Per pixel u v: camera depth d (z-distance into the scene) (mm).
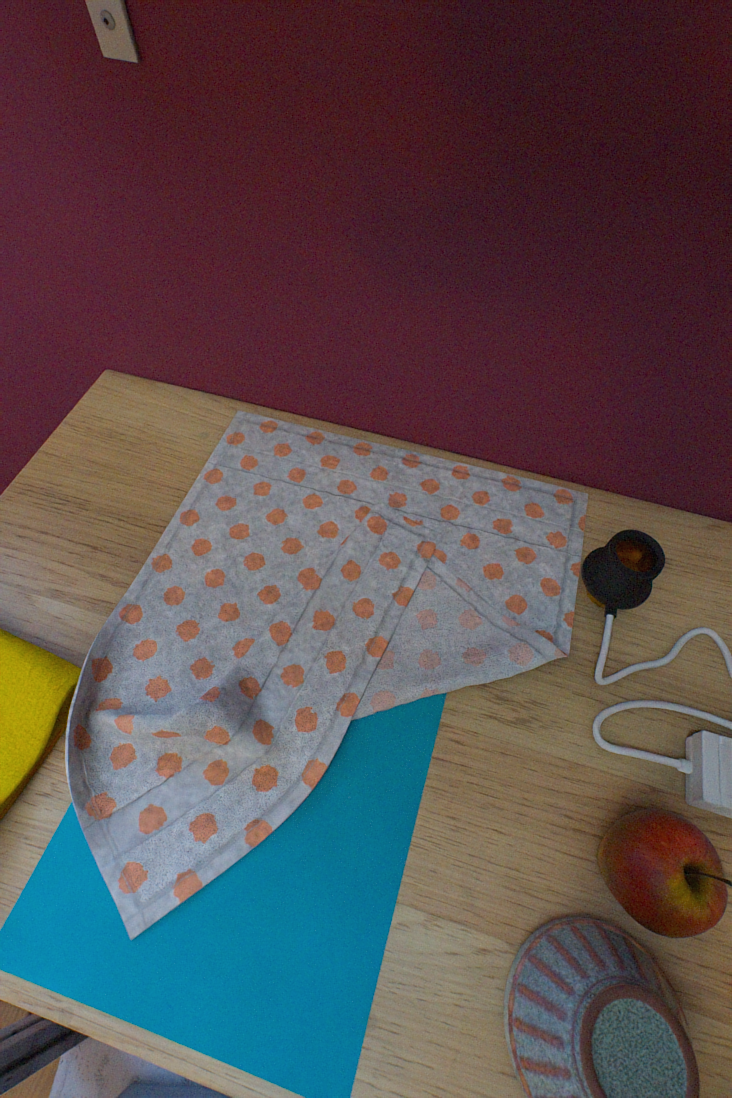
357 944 306
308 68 286
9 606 408
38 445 732
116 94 326
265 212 360
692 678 393
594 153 280
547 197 303
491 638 398
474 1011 292
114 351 524
